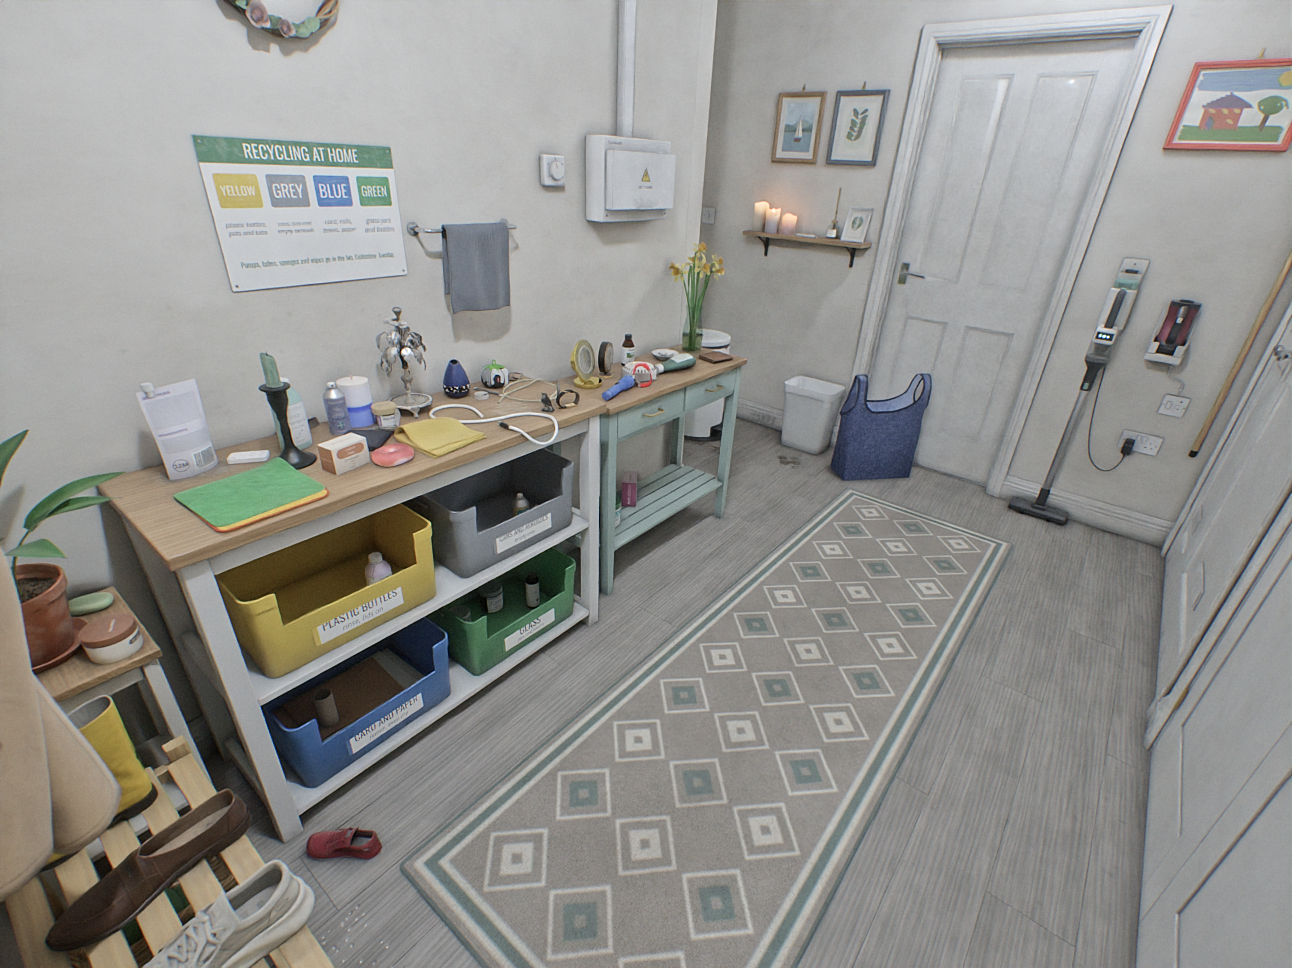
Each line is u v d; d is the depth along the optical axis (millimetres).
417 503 1629
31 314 1106
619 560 2521
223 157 1245
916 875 1435
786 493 3119
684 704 1853
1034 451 3027
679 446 2879
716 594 2349
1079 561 2680
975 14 2603
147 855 979
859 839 1501
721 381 2452
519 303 1956
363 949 1249
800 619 2233
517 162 1784
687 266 2582
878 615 2275
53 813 750
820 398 3393
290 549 1571
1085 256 2646
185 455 1266
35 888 946
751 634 2148
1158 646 2202
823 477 3305
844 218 3216
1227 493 2141
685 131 2302
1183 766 1497
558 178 1869
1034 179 2732
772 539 2721
